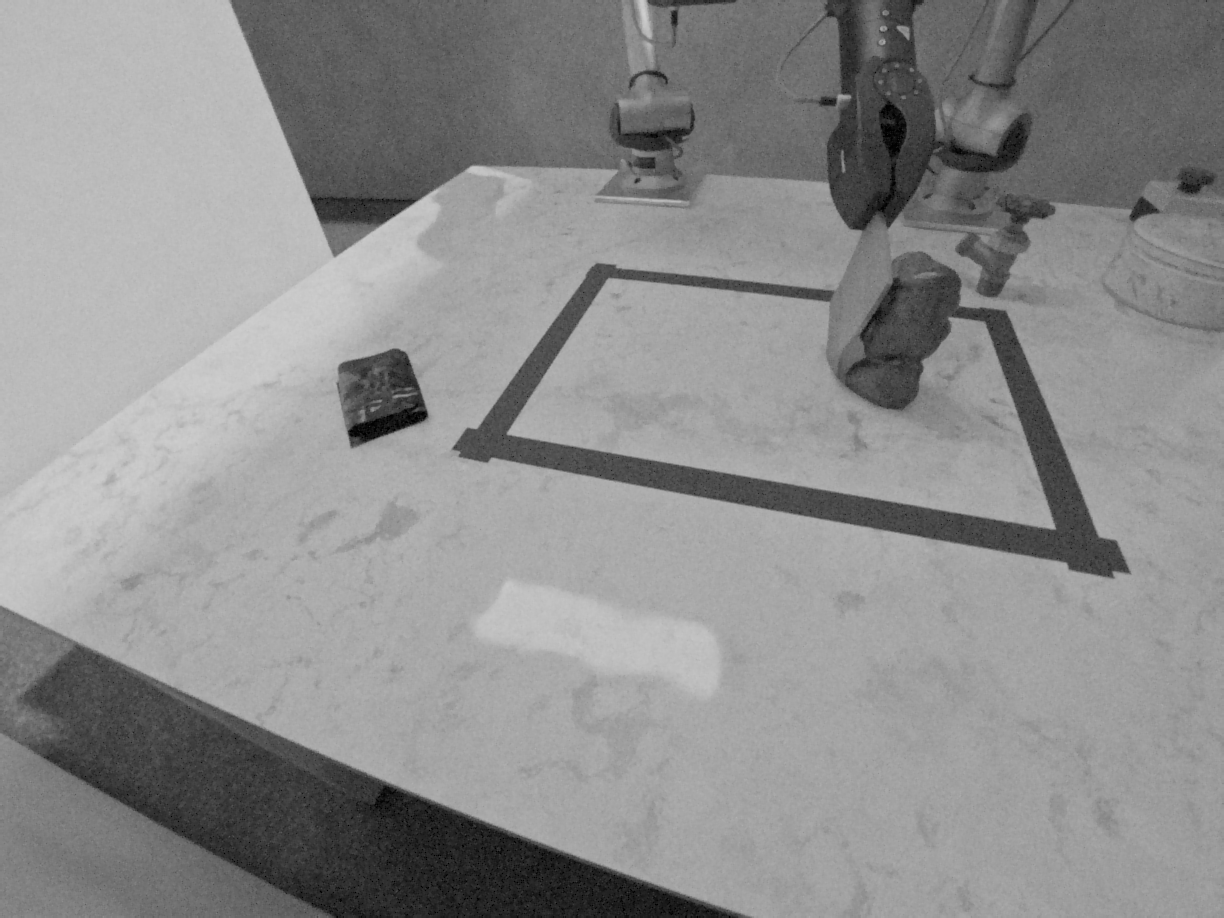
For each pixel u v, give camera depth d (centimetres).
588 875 87.1
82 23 131.1
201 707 57.0
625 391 47.4
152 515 39.5
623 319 56.2
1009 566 32.6
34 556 37.0
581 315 57.1
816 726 26.6
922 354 40.5
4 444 132.0
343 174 338.9
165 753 103.5
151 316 163.3
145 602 33.8
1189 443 39.2
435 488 40.2
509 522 37.5
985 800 23.6
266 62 299.1
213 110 169.3
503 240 73.1
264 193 194.0
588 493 39.1
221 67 168.7
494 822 24.3
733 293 59.1
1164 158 210.5
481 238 74.2
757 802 24.3
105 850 60.1
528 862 88.9
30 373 135.1
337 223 320.1
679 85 250.2
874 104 41.0
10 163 123.3
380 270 68.7
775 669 29.0
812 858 22.5
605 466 40.9
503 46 259.6
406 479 41.0
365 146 320.3
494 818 24.4
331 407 48.1
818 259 64.4
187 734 106.3
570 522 37.3
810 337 52.2
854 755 25.5
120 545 37.4
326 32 277.8
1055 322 52.4
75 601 34.0
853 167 42.4
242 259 190.7
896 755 25.3
